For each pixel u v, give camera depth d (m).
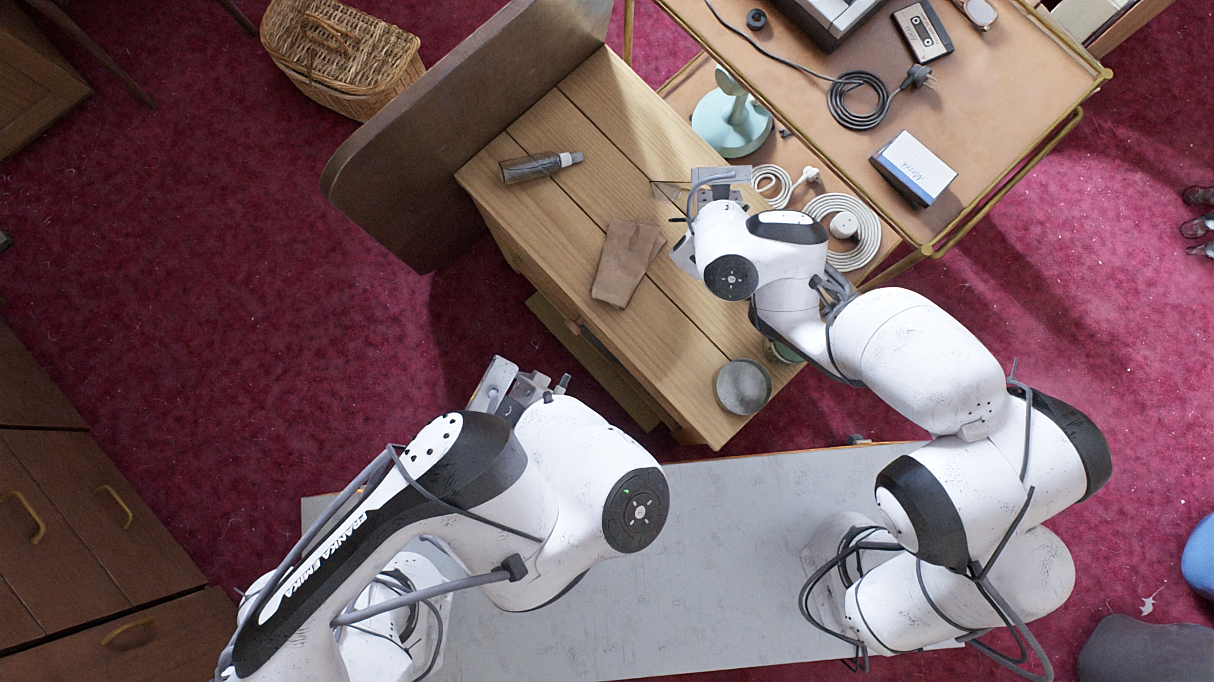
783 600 1.218
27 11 1.844
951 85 1.053
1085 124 1.790
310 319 1.707
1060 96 1.050
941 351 0.624
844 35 1.025
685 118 1.573
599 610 1.216
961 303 1.713
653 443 1.658
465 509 0.478
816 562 1.218
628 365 1.200
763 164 1.555
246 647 0.468
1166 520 1.628
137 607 1.229
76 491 1.317
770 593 1.220
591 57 1.223
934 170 0.997
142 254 1.735
